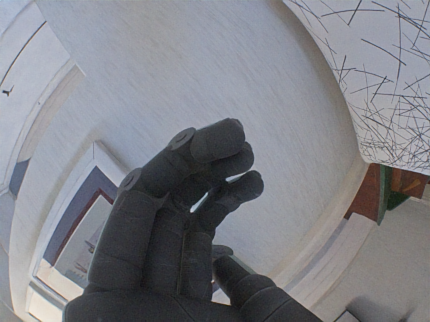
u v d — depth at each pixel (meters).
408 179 0.388
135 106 0.173
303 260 0.291
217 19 0.176
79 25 0.114
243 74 0.205
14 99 0.355
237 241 0.252
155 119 0.183
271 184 0.250
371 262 0.495
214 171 0.071
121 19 0.136
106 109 0.162
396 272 0.296
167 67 0.174
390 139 0.150
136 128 0.178
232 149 0.053
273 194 0.256
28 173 0.128
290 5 0.136
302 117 0.249
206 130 0.055
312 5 0.109
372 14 0.053
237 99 0.209
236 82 0.204
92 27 0.124
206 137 0.053
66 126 0.146
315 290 0.558
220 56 0.191
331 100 0.270
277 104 0.229
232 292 0.052
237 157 0.065
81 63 0.135
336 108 0.279
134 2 0.133
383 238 0.522
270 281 0.051
